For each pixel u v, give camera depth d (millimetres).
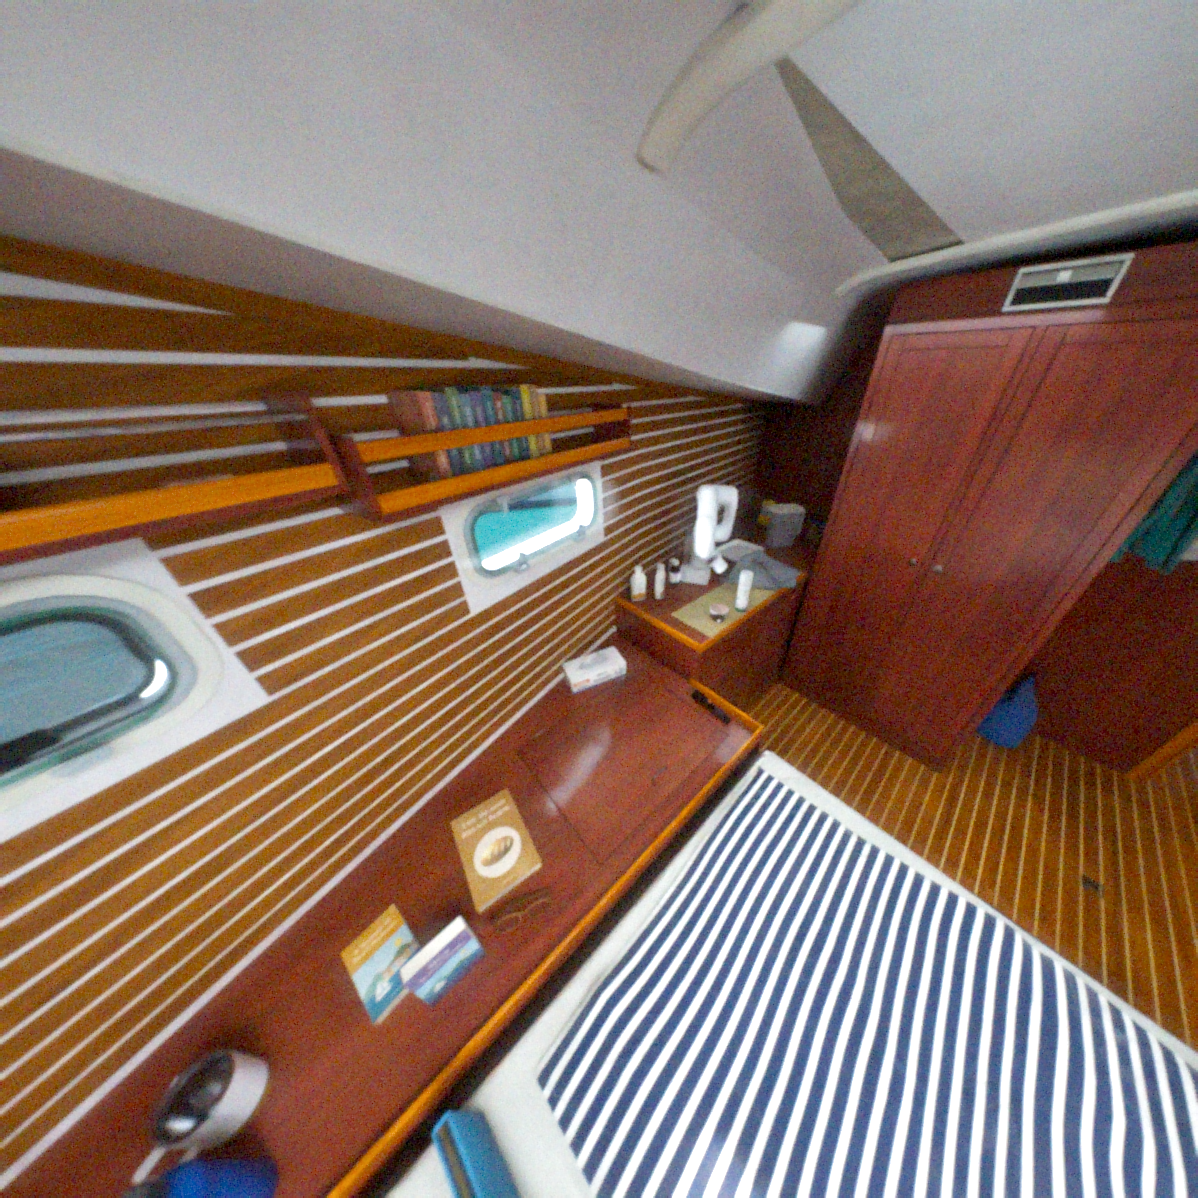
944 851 1474
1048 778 1738
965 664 1511
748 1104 582
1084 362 1025
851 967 688
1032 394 1112
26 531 340
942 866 1430
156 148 240
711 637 1358
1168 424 963
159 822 572
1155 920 1287
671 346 832
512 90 345
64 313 395
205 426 418
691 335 861
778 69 423
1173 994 1133
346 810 830
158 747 550
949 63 416
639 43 364
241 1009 690
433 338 704
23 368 385
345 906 823
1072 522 1152
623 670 1435
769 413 2340
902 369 1312
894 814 1599
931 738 1725
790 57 398
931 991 666
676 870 881
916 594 1542
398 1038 659
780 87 442
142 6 209
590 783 1069
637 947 738
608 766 1115
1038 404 1114
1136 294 934
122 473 454
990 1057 604
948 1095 569
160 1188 422
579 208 467
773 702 2146
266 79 251
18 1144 540
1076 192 727
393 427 694
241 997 703
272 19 239
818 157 589
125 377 438
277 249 333
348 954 738
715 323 901
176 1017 663
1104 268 938
